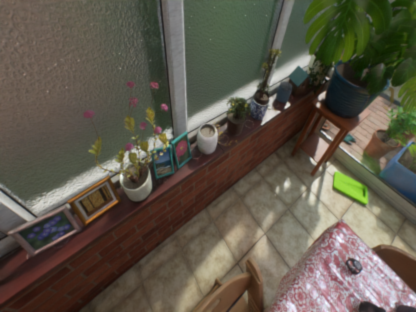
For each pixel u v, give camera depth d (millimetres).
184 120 1120
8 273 822
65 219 863
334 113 1570
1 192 732
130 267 1393
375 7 1061
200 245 1516
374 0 1051
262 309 797
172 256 1462
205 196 1567
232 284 697
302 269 757
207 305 650
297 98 1626
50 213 812
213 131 1198
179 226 1556
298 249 1544
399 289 740
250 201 1755
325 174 1976
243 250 1514
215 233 1575
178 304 1297
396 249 788
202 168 1276
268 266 1460
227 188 1785
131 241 1205
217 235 1567
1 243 836
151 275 1382
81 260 989
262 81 1473
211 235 1564
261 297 753
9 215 779
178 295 1325
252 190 1820
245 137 1354
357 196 1820
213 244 1526
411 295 730
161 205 1200
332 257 782
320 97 1697
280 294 776
